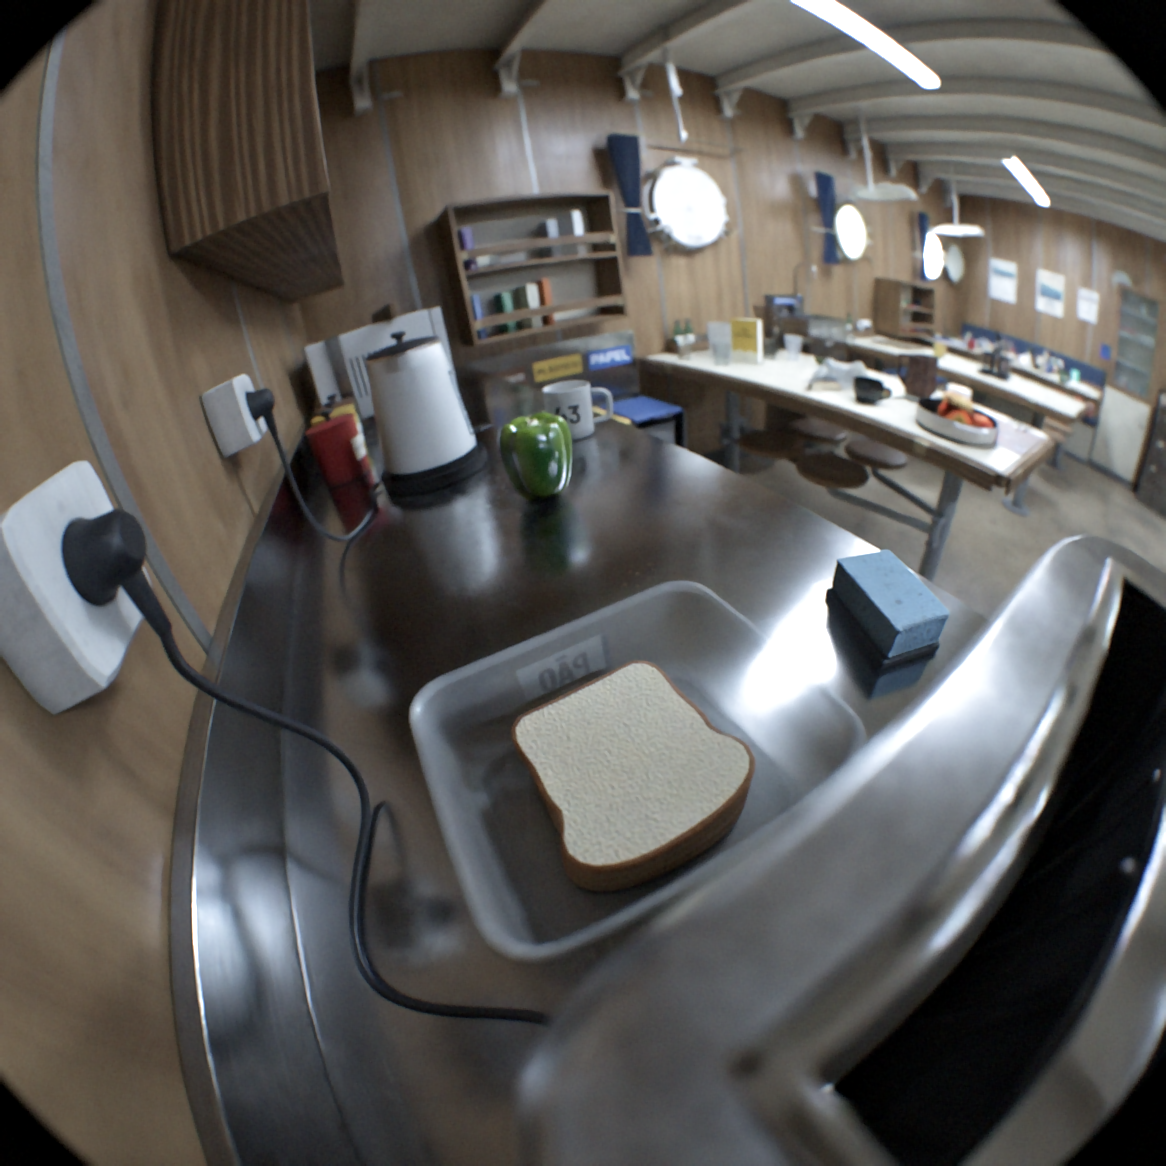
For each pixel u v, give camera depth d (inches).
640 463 25.38
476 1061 5.45
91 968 2.32
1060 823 3.16
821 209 77.19
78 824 3.77
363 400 41.19
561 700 10.69
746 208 75.10
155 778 6.52
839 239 85.01
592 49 44.21
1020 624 2.97
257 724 11.26
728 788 8.22
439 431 25.43
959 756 2.27
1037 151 34.61
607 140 55.74
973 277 111.48
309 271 29.70
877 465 62.91
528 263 60.03
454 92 44.02
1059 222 62.38
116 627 5.24
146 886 4.65
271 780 10.59
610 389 86.00
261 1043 4.03
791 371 66.43
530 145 54.62
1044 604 3.06
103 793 4.74
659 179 63.42
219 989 4.16
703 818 7.81
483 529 21.61
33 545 3.40
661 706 10.13
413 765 11.55
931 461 39.64
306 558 22.39
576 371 81.15
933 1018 2.17
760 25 31.21
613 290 70.48
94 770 4.75
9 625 3.17
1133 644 2.89
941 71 26.08
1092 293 66.14
